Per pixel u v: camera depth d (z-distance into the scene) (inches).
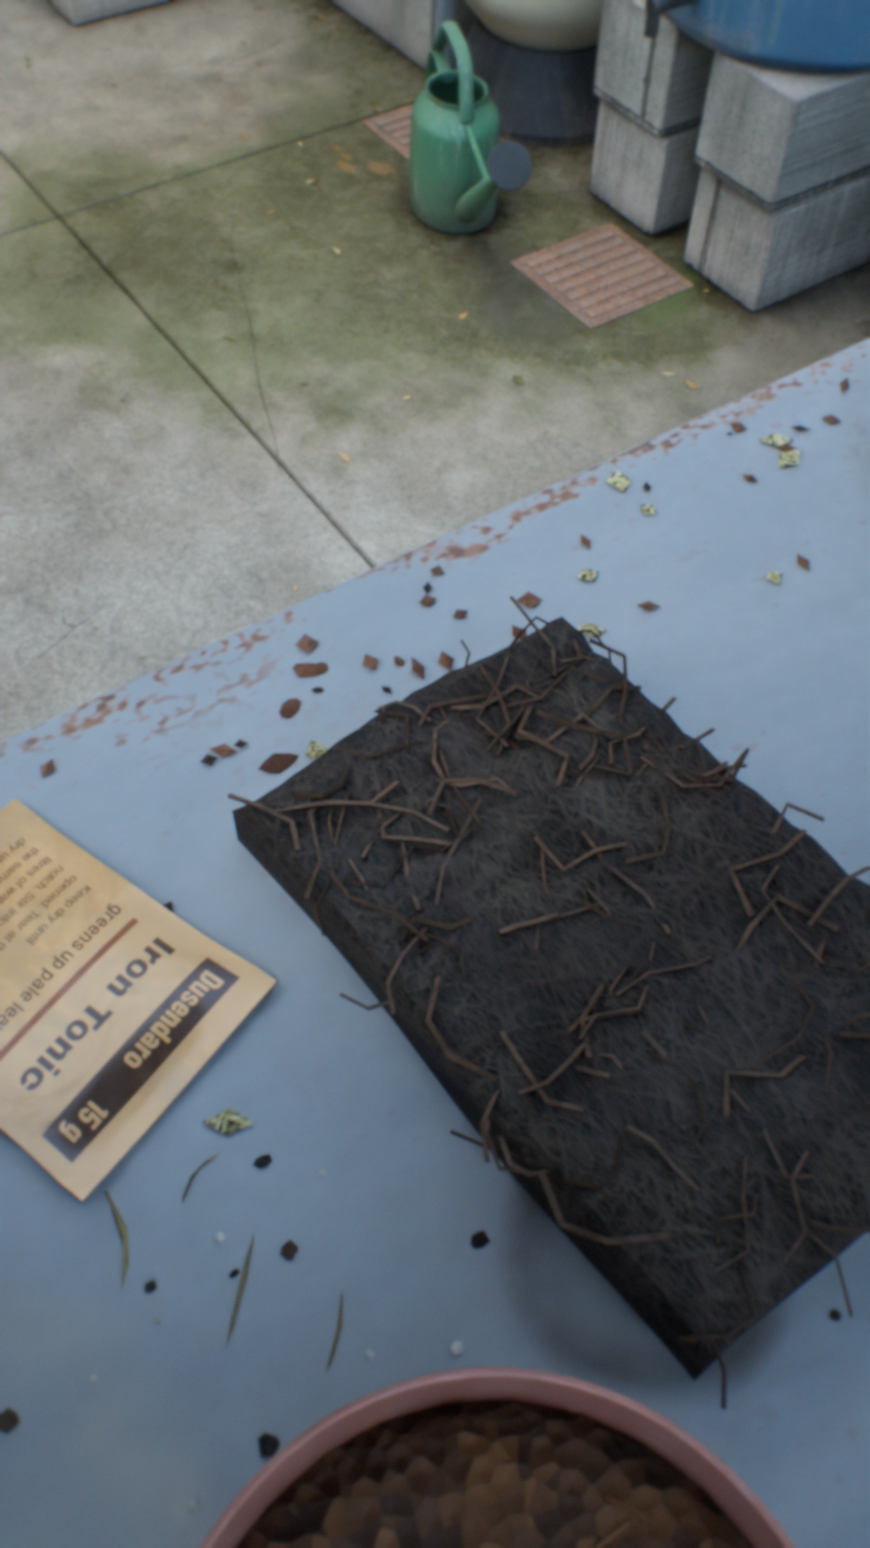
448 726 15.50
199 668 17.07
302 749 16.31
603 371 85.11
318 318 87.90
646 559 18.43
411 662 17.20
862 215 88.52
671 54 83.92
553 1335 12.27
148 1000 14.03
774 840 14.66
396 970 13.62
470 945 13.81
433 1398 8.63
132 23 112.87
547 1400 8.68
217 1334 12.21
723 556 18.50
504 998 13.41
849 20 75.86
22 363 84.42
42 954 14.30
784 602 17.99
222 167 99.07
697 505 19.12
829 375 21.02
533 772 15.16
